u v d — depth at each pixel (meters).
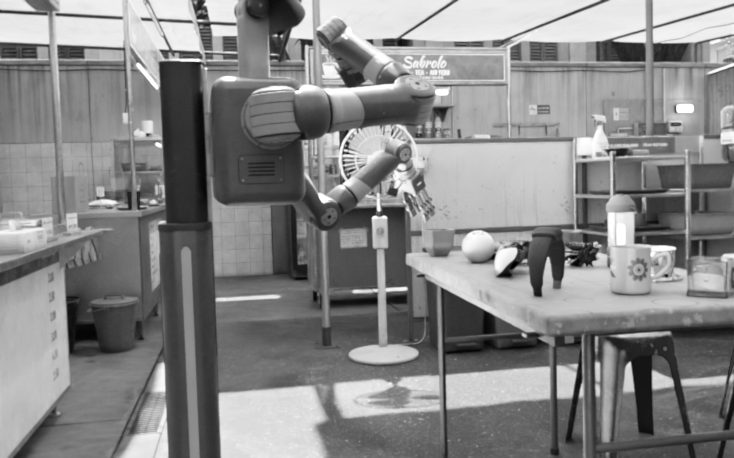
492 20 6.745
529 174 4.443
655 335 2.370
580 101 8.400
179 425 1.501
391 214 5.573
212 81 7.573
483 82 5.623
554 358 2.487
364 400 3.199
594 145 4.334
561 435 2.697
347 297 6.088
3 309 2.325
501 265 1.788
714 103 8.545
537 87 8.287
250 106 1.358
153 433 2.854
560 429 2.761
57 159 3.113
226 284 7.110
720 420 2.810
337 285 5.516
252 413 3.062
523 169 4.434
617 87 8.483
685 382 3.334
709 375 3.438
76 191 4.510
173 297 1.487
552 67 8.311
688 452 2.498
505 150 4.405
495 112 8.202
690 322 1.341
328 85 5.426
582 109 8.409
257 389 3.420
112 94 7.385
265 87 1.348
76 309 4.291
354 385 3.440
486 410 3.013
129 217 4.563
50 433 2.882
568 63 8.326
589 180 4.524
